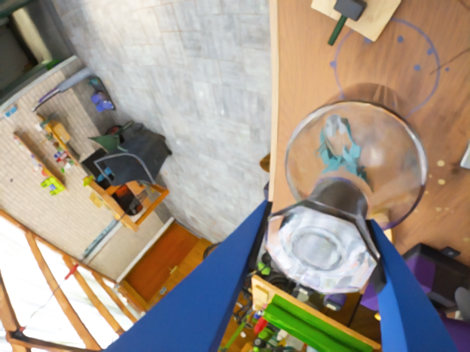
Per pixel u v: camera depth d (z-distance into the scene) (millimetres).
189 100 1855
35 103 2283
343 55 192
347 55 189
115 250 4580
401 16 129
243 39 1125
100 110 2958
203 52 1365
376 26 143
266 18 950
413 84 163
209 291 50
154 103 2237
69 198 3247
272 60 252
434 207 230
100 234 4211
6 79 3857
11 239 2291
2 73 3722
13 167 2344
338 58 198
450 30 108
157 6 1250
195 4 1101
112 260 4619
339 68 206
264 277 3494
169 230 5683
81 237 3711
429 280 242
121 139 3629
